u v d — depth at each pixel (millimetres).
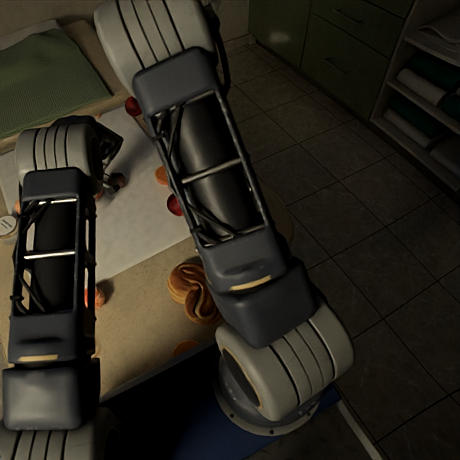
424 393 1254
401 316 1430
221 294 361
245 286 336
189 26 302
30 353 346
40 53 1450
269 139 2103
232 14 2498
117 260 920
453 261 1544
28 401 335
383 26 1607
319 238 1685
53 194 427
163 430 497
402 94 1716
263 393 342
